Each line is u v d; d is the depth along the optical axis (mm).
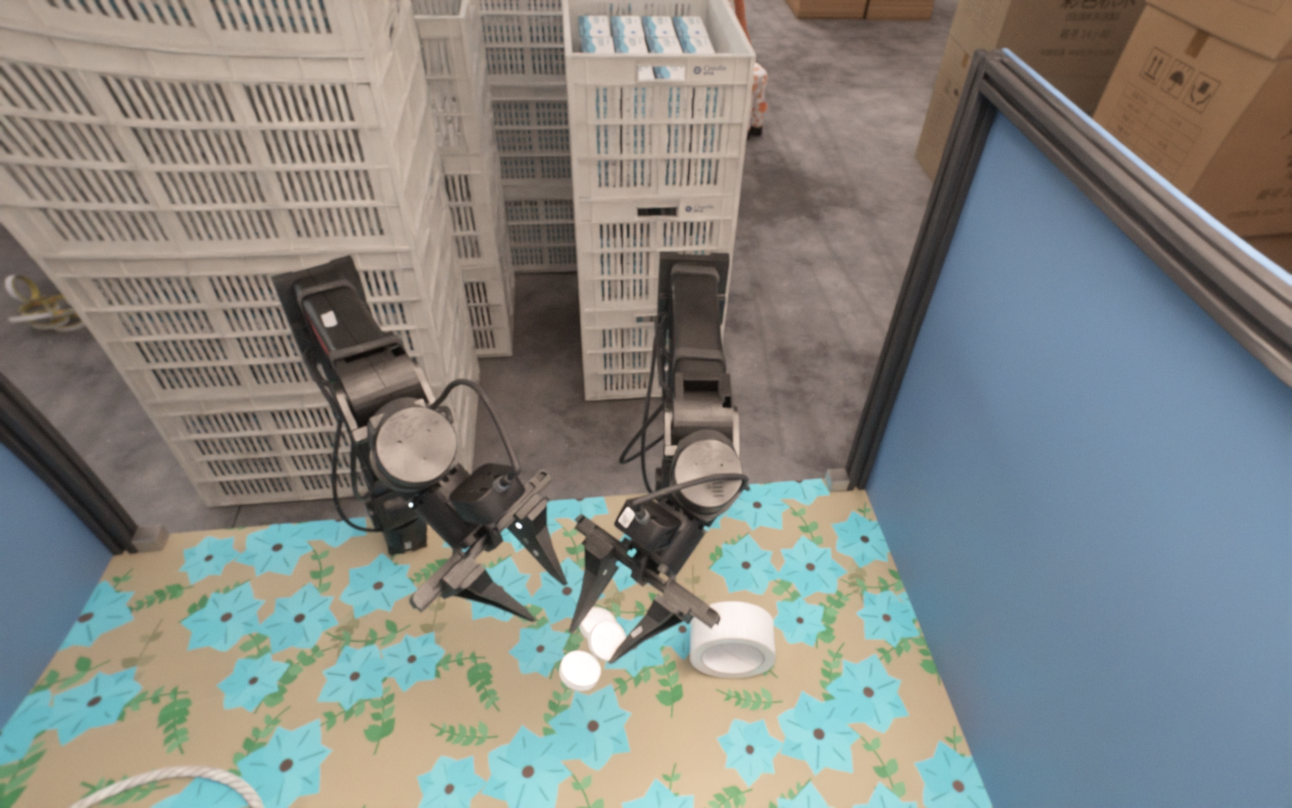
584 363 2272
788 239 3123
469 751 914
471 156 2017
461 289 2169
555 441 2264
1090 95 3087
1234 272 498
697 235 2084
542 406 2366
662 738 936
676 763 916
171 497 2053
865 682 1001
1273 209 2268
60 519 990
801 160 3620
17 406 903
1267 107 2019
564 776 899
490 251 2236
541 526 715
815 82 4298
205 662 976
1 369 2367
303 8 1243
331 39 1279
